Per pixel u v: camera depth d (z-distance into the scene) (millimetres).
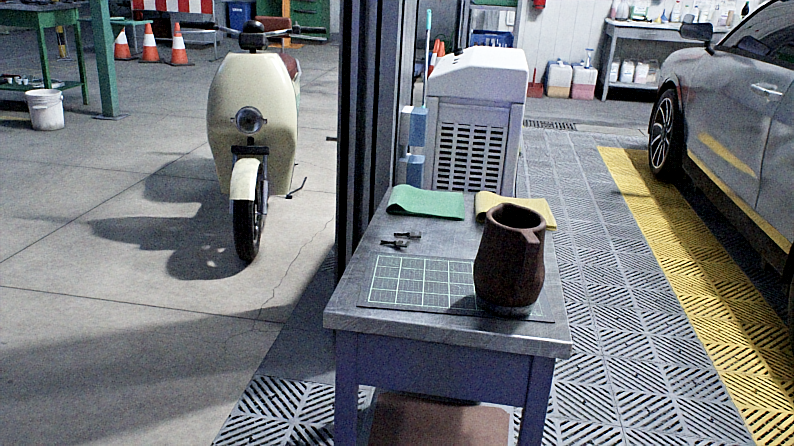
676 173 4292
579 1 7337
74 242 3017
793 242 2442
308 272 2856
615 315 2648
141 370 2126
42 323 2358
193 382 2081
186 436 1847
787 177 2552
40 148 4376
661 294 2838
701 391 2233
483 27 7605
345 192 2287
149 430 1862
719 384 2226
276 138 2962
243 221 2702
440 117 2427
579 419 2011
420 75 7984
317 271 2870
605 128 5874
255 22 2933
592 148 5181
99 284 2653
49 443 1793
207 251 3002
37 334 2290
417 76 7995
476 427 1648
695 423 2069
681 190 4269
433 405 1722
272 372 2154
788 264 2485
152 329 2359
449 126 2427
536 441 1193
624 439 1935
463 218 1591
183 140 4750
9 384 2023
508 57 2562
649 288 2887
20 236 3047
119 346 2247
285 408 1990
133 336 2310
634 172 4595
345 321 1140
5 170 3916
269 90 2903
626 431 1969
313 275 2831
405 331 1128
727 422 2036
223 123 2896
